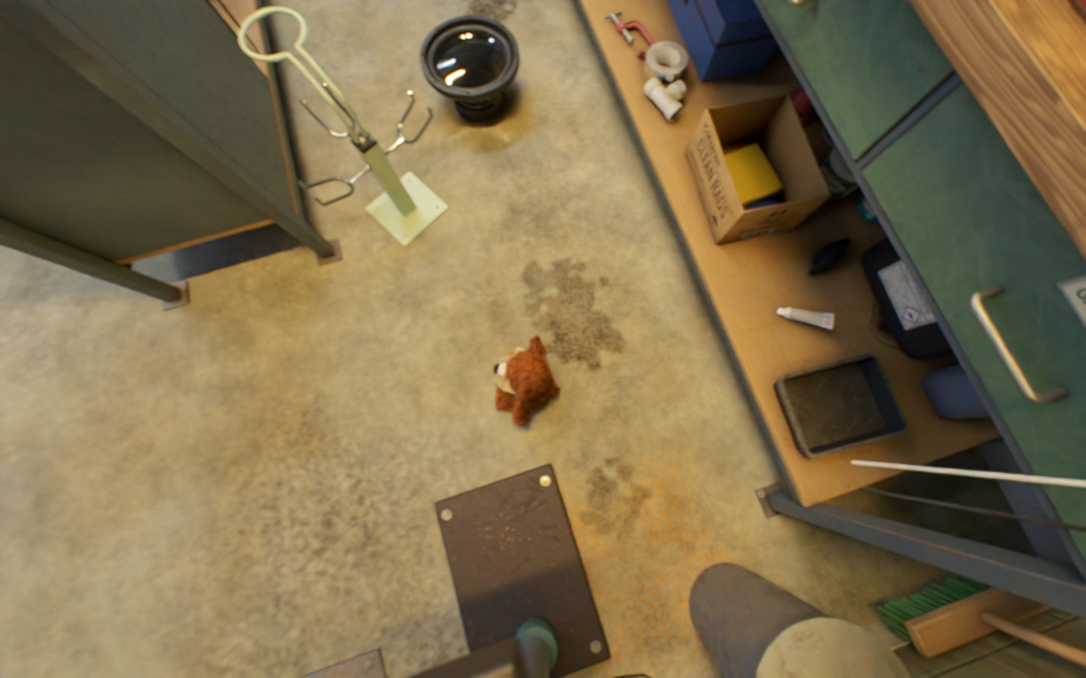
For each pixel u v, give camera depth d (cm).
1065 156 31.7
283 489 108.8
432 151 133.9
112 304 120.9
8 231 82.8
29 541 105.5
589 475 110.0
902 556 105.5
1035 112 32.6
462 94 117.9
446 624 101.4
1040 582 47.0
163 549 105.2
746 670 69.0
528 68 142.0
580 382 115.9
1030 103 32.7
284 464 110.3
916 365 97.9
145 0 74.6
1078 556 43.3
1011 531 107.1
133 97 65.7
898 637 94.4
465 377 116.1
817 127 113.8
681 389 115.6
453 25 125.2
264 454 110.9
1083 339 37.3
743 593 84.4
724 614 83.1
